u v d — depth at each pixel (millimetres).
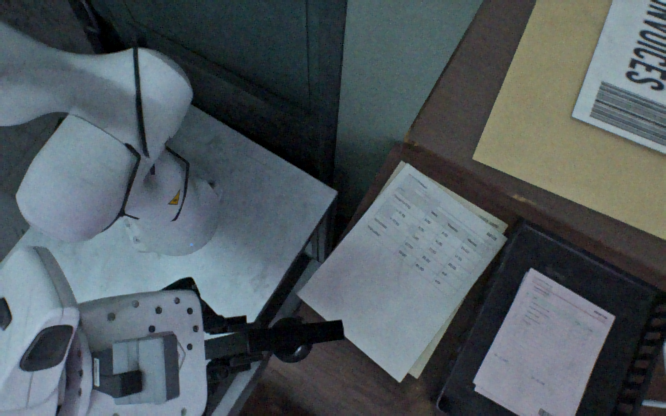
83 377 338
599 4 325
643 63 312
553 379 815
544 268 869
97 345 357
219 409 1371
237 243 936
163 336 299
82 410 339
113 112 584
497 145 306
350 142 1062
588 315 843
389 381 821
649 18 321
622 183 295
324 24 737
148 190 679
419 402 812
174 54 1431
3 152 1730
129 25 1410
